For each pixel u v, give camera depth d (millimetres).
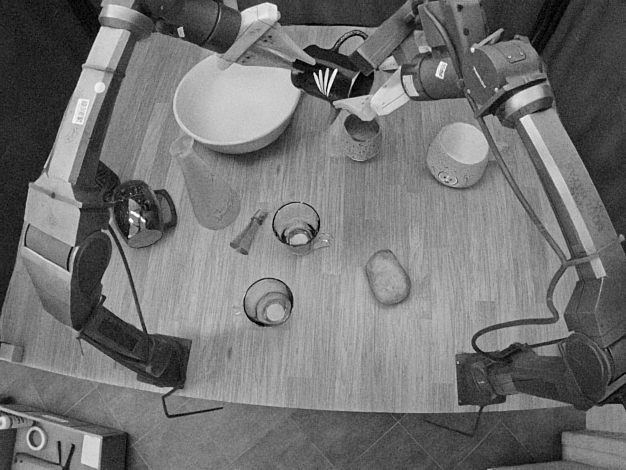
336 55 540
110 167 860
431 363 694
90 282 364
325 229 790
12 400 1494
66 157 322
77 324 383
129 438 1451
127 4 303
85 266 350
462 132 777
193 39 411
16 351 689
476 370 567
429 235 780
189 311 739
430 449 1420
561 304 721
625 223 637
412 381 684
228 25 412
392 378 688
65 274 336
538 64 310
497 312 722
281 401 679
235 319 732
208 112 869
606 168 700
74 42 918
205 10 391
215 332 724
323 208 806
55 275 338
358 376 691
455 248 769
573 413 1429
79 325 387
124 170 855
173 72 956
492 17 907
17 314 740
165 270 769
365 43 393
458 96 403
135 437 1454
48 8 780
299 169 839
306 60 510
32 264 346
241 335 722
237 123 874
